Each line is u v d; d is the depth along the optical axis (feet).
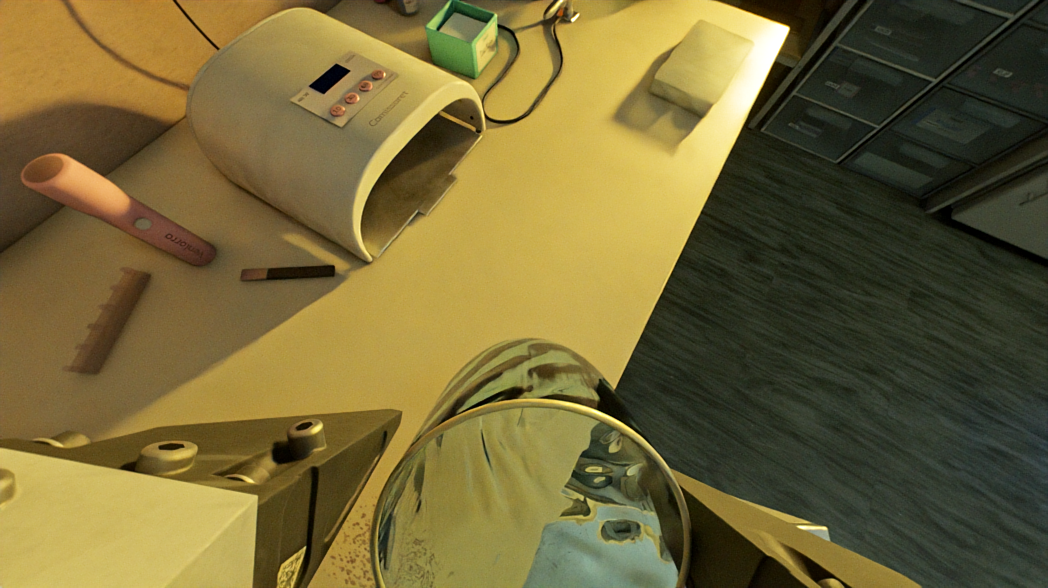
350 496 0.269
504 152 1.336
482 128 1.332
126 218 0.884
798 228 4.262
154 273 1.103
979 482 3.292
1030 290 4.068
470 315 1.093
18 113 1.014
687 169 1.340
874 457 3.335
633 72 1.527
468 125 1.379
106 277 1.092
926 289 4.021
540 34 1.595
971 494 3.252
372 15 1.597
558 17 1.641
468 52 1.369
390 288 1.115
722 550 0.243
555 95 1.458
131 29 1.121
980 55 3.273
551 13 1.474
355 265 1.140
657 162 1.347
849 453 3.339
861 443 3.377
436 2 1.650
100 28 1.066
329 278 1.120
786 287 3.961
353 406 0.982
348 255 1.152
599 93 1.472
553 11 1.479
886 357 3.704
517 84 1.473
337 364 1.022
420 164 1.283
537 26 1.615
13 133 1.024
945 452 3.378
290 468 0.187
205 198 1.210
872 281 4.032
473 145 1.327
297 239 1.166
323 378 1.006
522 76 1.491
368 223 1.184
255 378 0.999
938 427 3.461
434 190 1.243
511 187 1.278
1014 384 3.651
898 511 3.175
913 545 3.083
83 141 1.150
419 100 0.976
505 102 1.432
